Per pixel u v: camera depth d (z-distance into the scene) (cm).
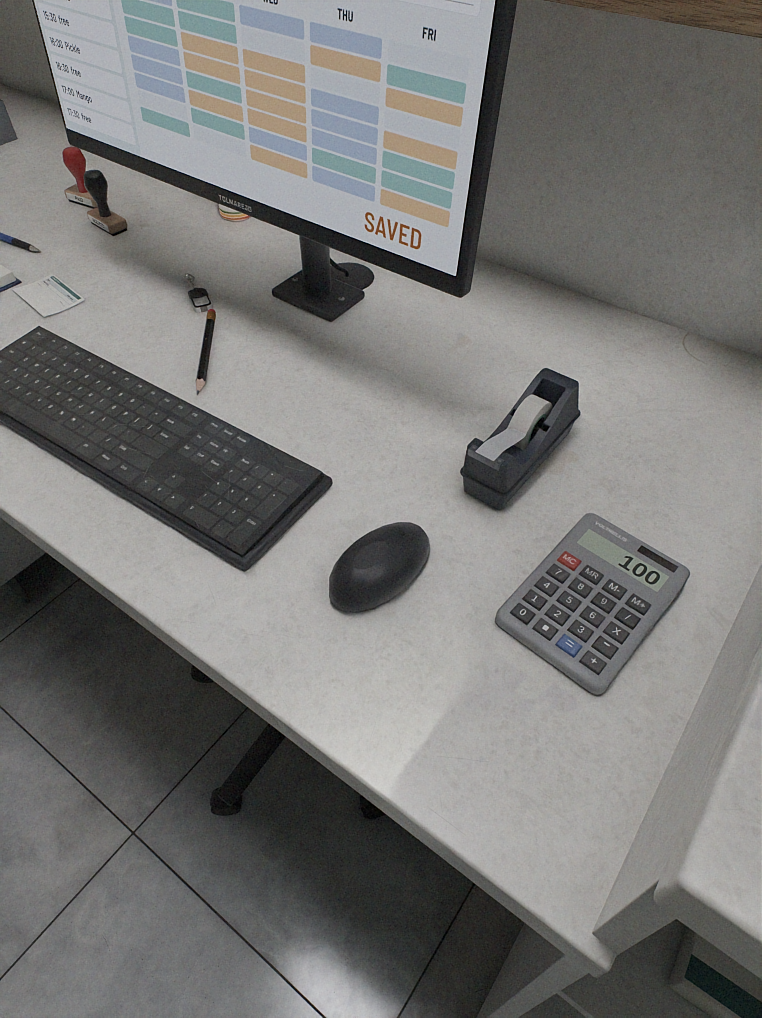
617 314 85.1
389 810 47.9
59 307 85.6
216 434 67.8
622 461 68.3
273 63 57.4
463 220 54.8
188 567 59.7
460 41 47.5
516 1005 67.7
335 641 54.9
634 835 45.5
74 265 92.5
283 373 77.4
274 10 54.7
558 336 82.1
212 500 62.5
